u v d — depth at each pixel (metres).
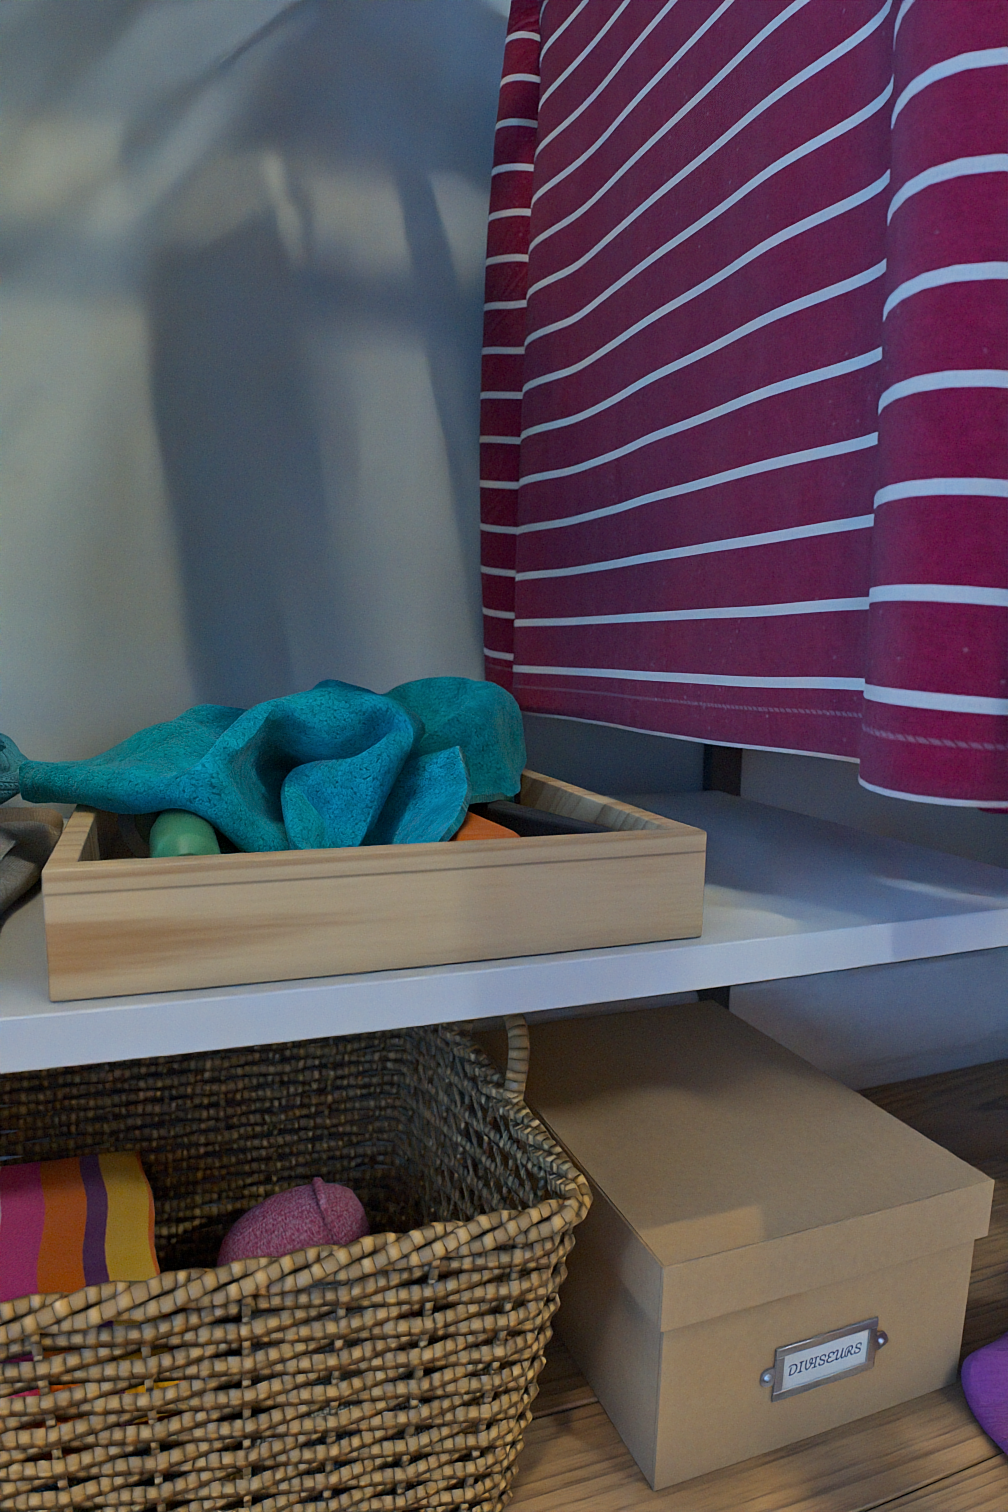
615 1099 0.592
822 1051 0.869
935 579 0.264
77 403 0.602
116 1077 0.586
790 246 0.363
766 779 0.827
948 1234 0.492
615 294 0.501
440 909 0.343
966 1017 0.931
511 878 0.351
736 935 0.389
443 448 0.691
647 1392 0.453
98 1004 0.301
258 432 0.645
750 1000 0.837
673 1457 0.450
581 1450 0.475
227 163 0.615
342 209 0.645
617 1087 0.609
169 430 0.624
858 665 0.348
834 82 0.339
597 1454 0.472
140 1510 0.353
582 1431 0.487
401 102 0.650
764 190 0.375
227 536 0.646
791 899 0.447
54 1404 0.323
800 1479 0.456
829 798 0.854
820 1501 0.442
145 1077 0.659
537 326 0.583
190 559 0.639
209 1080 0.673
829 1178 0.502
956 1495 0.443
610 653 0.522
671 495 0.454
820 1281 0.463
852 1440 0.480
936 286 0.260
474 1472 0.402
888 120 0.314
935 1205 0.485
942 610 0.264
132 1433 0.339
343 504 0.671
